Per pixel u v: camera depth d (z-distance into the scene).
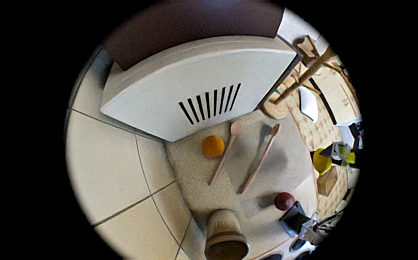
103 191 0.066
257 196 0.298
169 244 0.115
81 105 0.055
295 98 1.433
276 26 0.072
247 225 0.274
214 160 0.326
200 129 0.316
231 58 0.093
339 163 0.149
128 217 0.082
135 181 0.136
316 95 1.497
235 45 0.084
